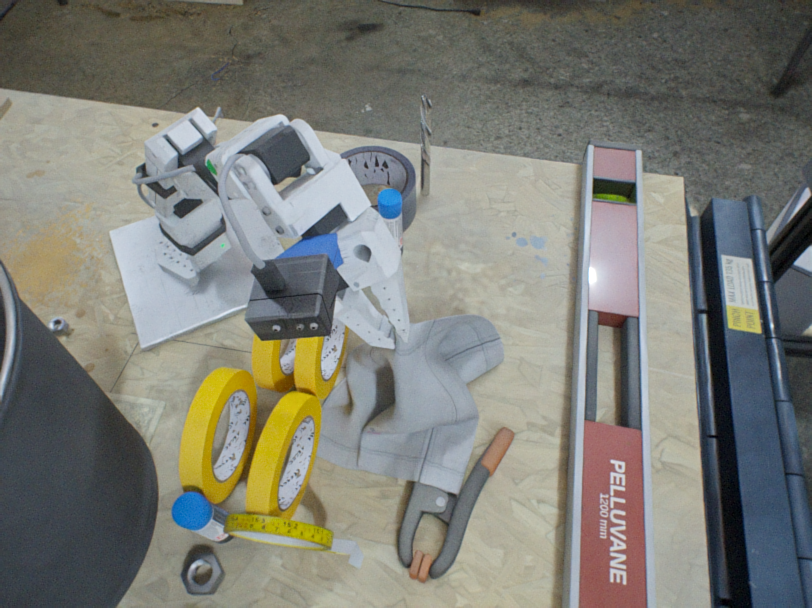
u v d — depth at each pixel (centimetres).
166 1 277.3
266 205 35.2
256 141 35.6
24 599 36.2
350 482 54.2
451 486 52.0
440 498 50.9
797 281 135.2
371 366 51.6
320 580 49.7
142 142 81.1
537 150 214.1
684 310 63.2
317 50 252.8
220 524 48.0
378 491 53.6
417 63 245.4
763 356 63.0
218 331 63.8
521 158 76.9
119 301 66.4
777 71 233.9
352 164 71.3
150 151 44.2
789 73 211.5
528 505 52.5
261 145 34.0
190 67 249.0
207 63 250.2
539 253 68.2
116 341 63.5
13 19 273.2
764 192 199.0
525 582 49.1
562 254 68.0
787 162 206.3
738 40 246.0
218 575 48.7
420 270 67.4
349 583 49.5
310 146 35.8
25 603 36.6
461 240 69.6
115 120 83.9
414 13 265.8
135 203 74.8
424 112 62.7
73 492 37.9
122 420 49.6
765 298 67.3
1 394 29.8
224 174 32.1
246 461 55.6
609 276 62.5
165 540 52.0
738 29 250.2
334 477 54.5
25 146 81.4
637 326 59.0
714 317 68.2
